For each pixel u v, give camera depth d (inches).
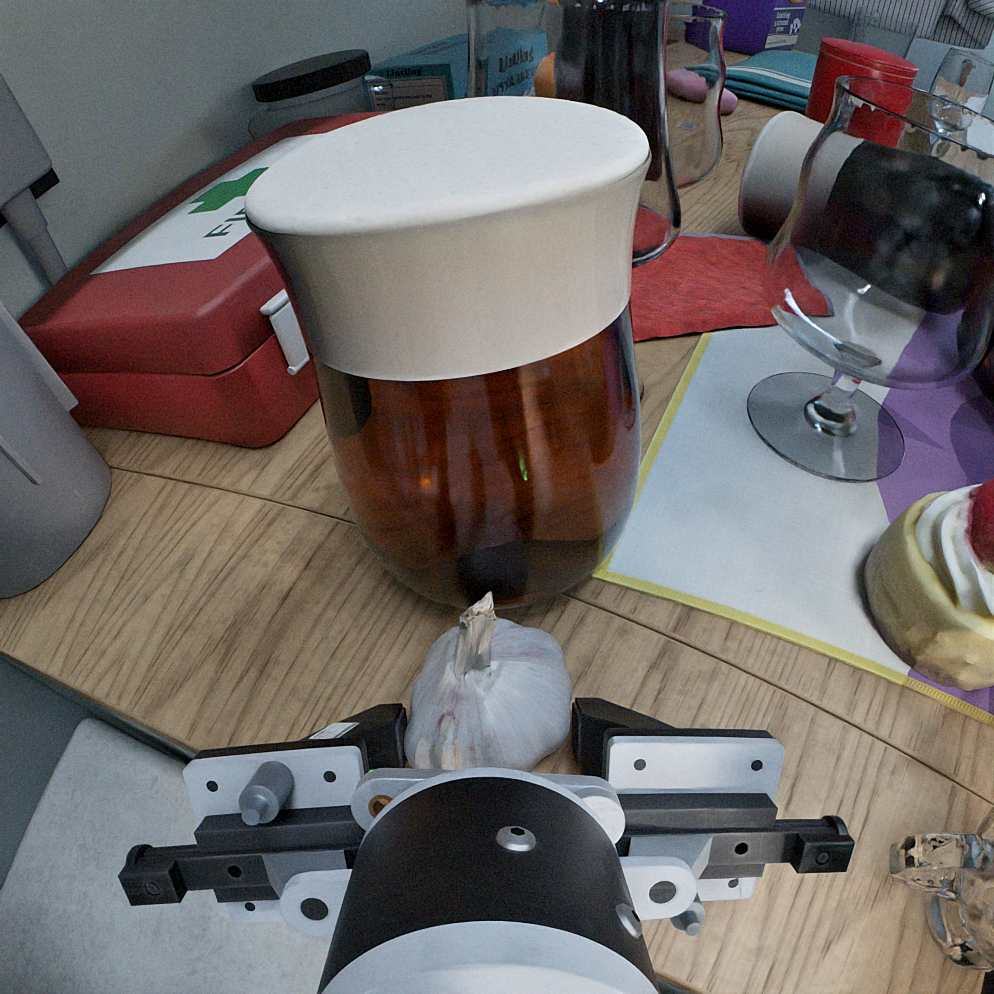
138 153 6.76
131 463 9.28
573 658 8.78
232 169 6.87
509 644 7.05
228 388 7.54
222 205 6.54
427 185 2.68
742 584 8.94
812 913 8.39
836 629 8.89
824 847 5.66
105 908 13.61
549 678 7.16
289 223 2.72
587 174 2.77
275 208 2.69
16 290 7.23
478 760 7.17
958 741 8.78
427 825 3.81
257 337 7.10
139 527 9.05
